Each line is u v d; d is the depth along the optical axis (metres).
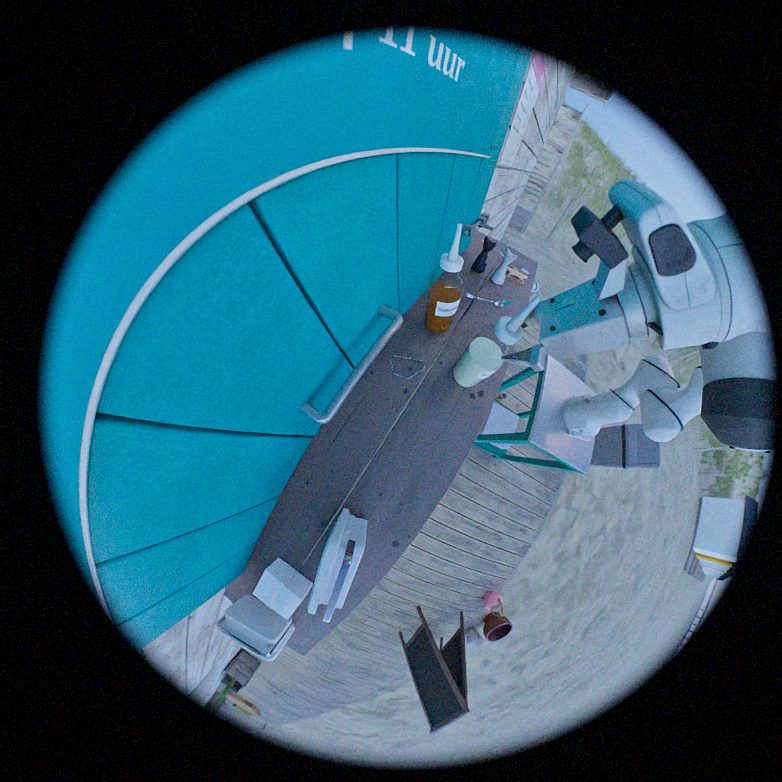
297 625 0.176
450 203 0.193
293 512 0.264
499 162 0.230
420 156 0.085
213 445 0.097
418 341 0.360
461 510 1.155
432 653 0.474
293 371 0.163
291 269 0.098
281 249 0.078
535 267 0.476
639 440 0.599
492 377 0.347
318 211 0.076
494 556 1.044
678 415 0.119
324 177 0.057
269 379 0.136
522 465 1.248
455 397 0.333
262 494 0.199
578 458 0.470
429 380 0.339
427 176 0.115
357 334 0.242
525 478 1.220
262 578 0.175
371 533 0.265
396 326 0.244
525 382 1.432
